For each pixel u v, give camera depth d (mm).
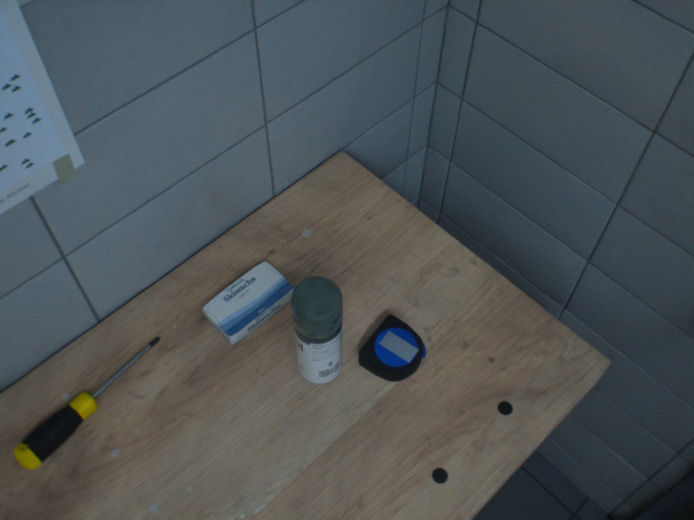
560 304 1346
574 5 940
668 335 1177
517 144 1176
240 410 895
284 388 912
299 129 1026
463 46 1135
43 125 703
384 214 1065
